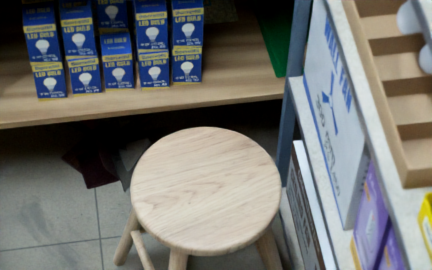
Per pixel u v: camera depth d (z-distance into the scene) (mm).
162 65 2178
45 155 2519
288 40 2317
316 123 1934
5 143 2539
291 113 2128
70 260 2337
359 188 1705
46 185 2464
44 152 2524
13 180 2471
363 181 1689
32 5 2056
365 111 1489
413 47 1548
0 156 2515
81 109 2200
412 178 1383
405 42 1536
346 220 1783
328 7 1622
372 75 1490
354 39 1569
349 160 1704
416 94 1506
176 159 1965
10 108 2199
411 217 1378
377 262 1623
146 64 2167
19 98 2216
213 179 1939
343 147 1737
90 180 2465
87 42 2095
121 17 2151
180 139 1993
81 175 2483
